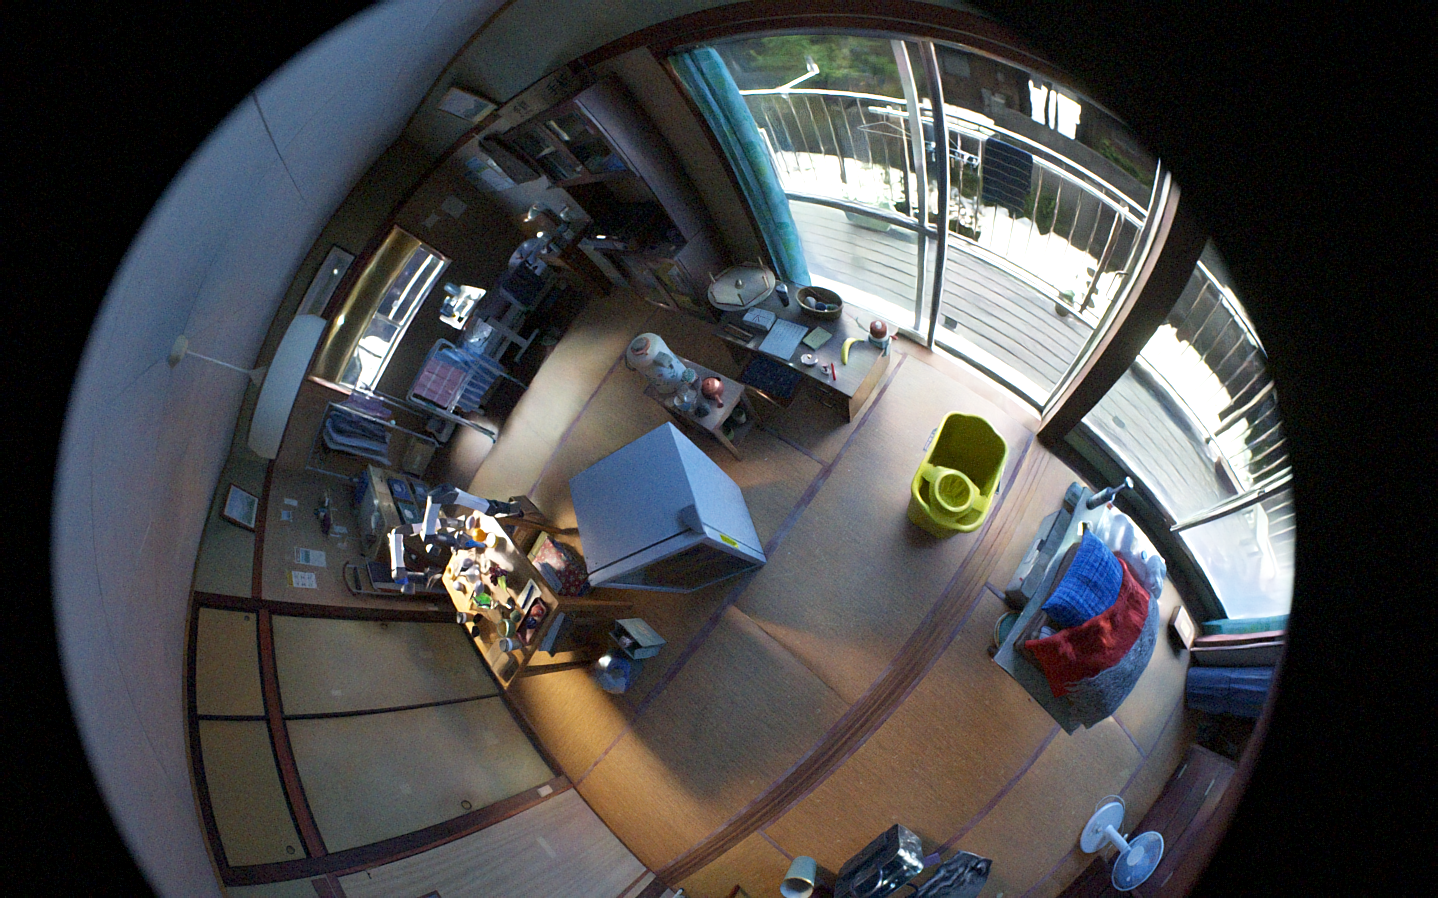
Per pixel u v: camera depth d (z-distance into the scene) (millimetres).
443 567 3138
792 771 1709
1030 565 1187
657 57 544
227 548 1448
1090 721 744
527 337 3262
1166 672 698
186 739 509
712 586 2062
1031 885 849
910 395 1675
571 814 2075
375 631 2235
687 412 1742
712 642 2017
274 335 1750
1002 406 1419
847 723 1632
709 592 2065
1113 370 600
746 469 2060
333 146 417
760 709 1845
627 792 2118
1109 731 882
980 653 1379
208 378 643
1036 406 1312
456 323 2612
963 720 1361
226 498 1553
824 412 1891
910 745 1465
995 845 1085
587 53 544
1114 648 672
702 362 2284
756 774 1792
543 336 3056
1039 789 1048
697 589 2100
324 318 2080
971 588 1448
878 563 1682
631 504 1331
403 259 2338
